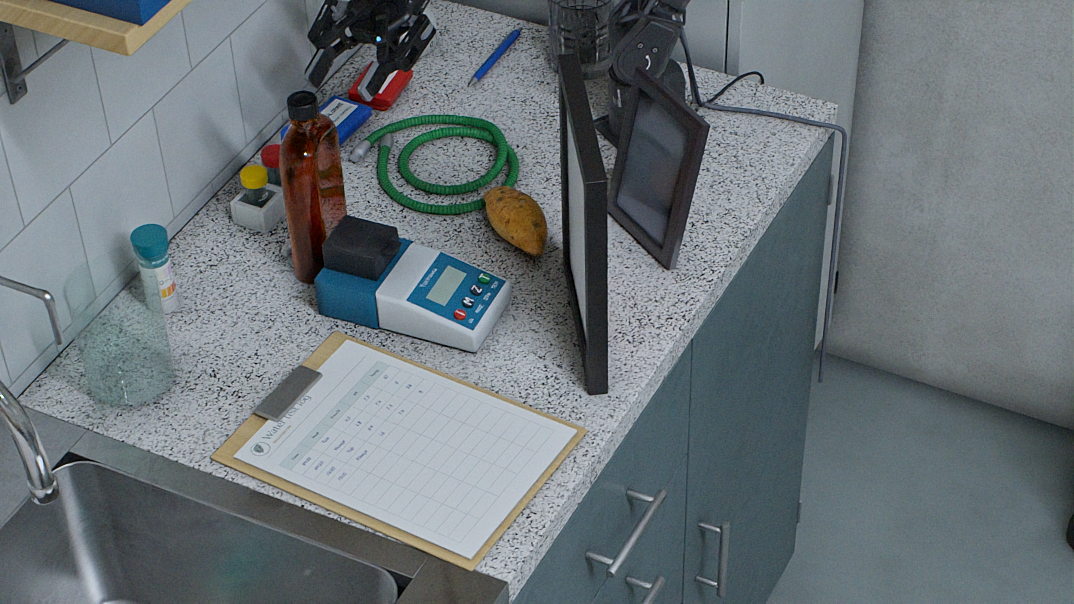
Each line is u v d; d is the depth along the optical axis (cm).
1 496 198.1
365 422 203.4
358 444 201.3
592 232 190.7
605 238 191.4
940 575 307.7
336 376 207.9
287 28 231.5
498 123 237.8
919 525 314.6
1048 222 301.8
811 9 265.1
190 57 215.4
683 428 225.7
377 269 210.3
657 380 211.1
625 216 223.1
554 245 222.7
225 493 198.0
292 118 205.9
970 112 294.4
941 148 301.2
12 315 202.0
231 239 224.0
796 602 304.4
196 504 197.8
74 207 205.4
